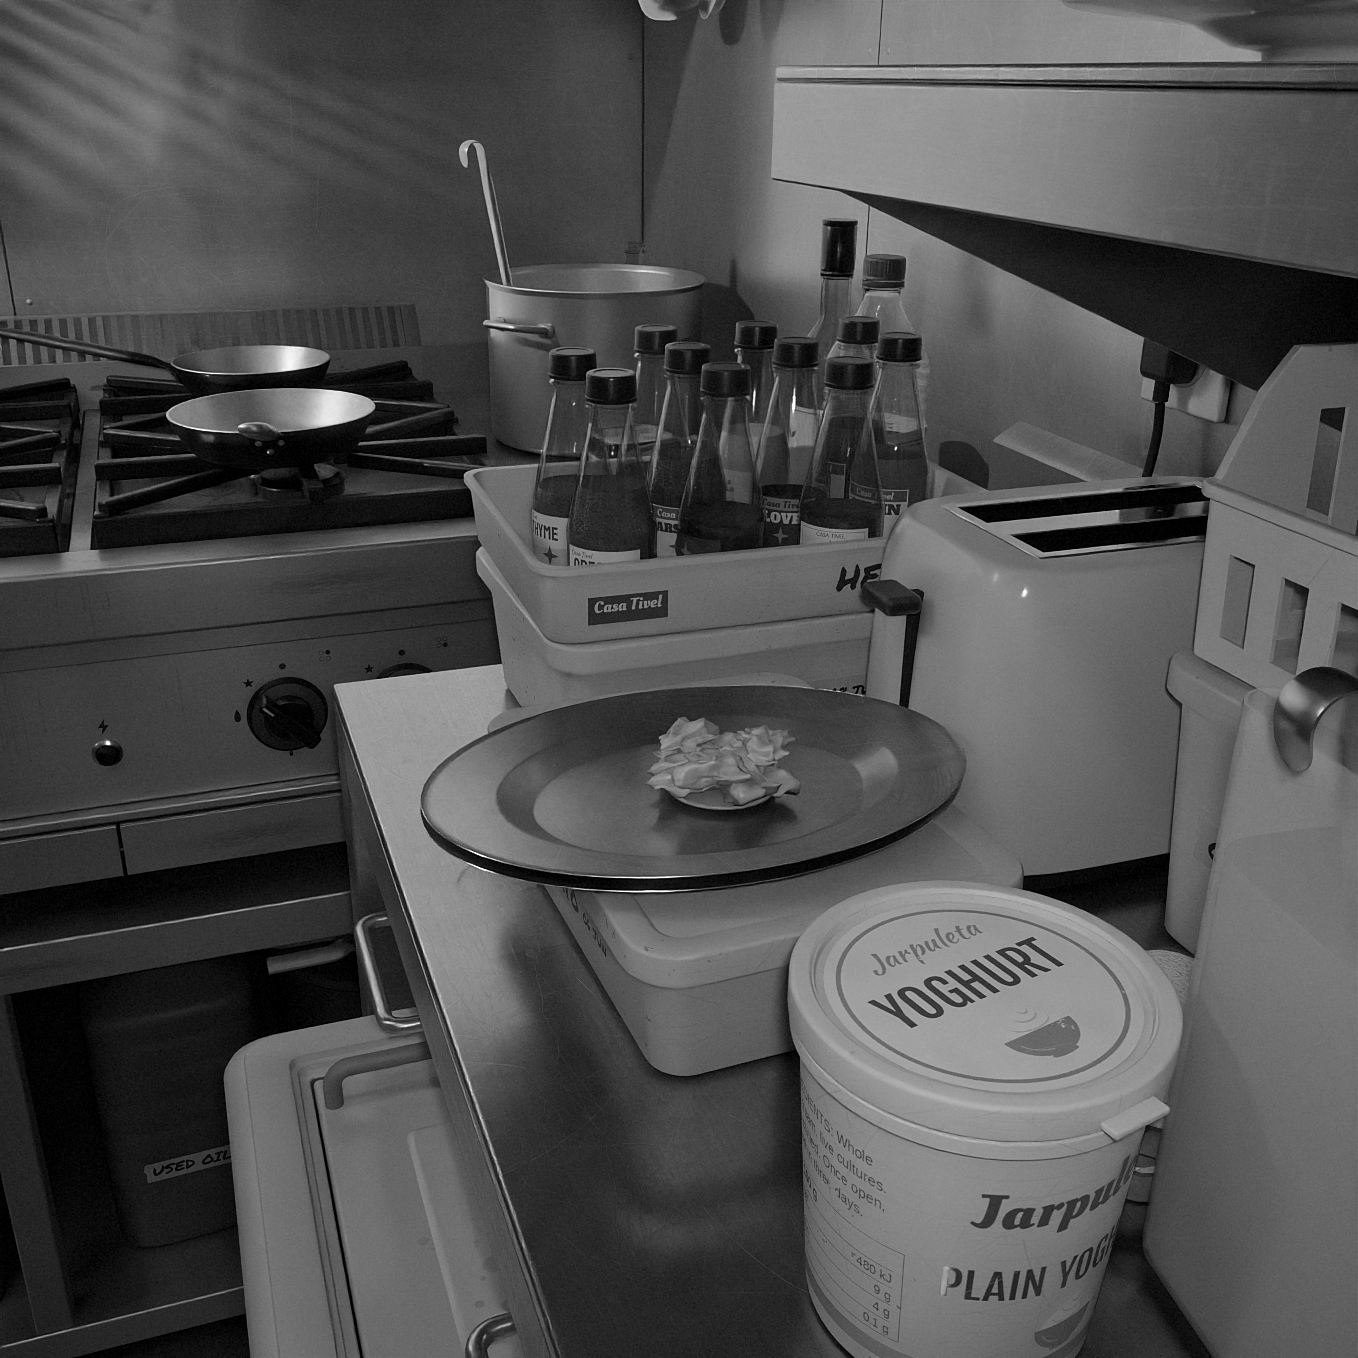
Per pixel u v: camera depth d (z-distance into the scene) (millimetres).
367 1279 778
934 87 469
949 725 761
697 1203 567
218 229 1833
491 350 1691
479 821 654
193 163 1794
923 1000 472
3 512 1231
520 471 1022
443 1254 794
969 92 449
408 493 1321
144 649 1239
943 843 683
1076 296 663
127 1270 1535
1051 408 1138
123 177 1774
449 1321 753
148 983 1471
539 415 1651
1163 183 369
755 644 876
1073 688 733
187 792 1311
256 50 1771
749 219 1661
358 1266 787
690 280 1754
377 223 1897
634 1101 623
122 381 1739
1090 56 1038
